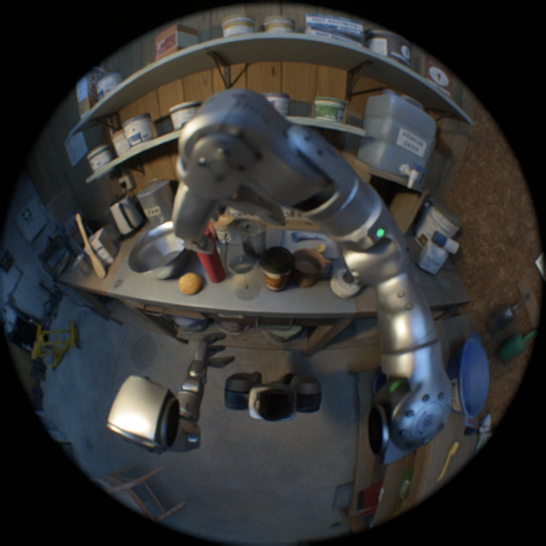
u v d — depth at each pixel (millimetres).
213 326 1049
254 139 60
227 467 544
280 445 685
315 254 464
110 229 758
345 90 301
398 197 537
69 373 629
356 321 1019
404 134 251
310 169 78
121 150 351
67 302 1229
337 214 104
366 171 381
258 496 371
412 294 115
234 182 89
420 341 91
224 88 328
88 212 705
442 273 494
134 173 583
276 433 748
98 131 283
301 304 430
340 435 694
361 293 448
